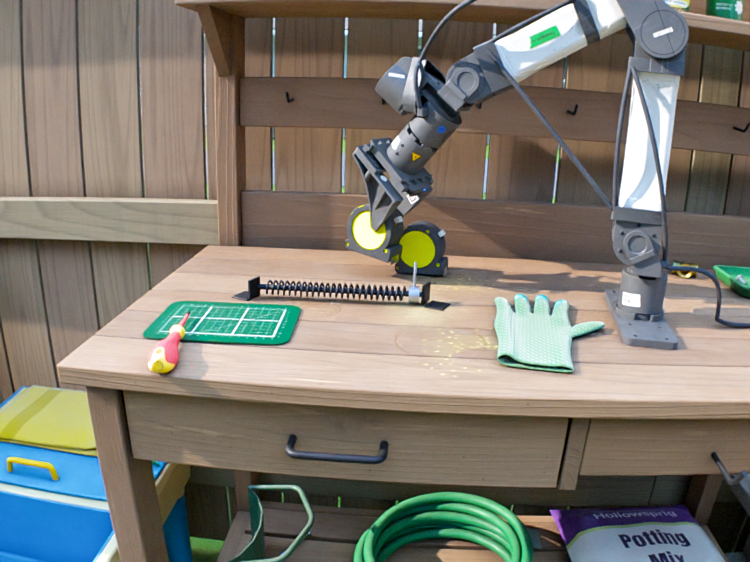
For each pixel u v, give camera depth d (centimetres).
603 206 107.9
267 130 116.5
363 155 84.9
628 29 72.5
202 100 115.6
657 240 72.5
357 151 85.4
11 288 130.9
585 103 101.2
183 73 114.1
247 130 116.7
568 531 115.5
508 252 110.3
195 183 120.7
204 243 120.3
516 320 75.9
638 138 70.8
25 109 118.7
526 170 115.8
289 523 123.9
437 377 61.8
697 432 61.2
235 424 64.2
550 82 110.4
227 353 65.6
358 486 135.8
